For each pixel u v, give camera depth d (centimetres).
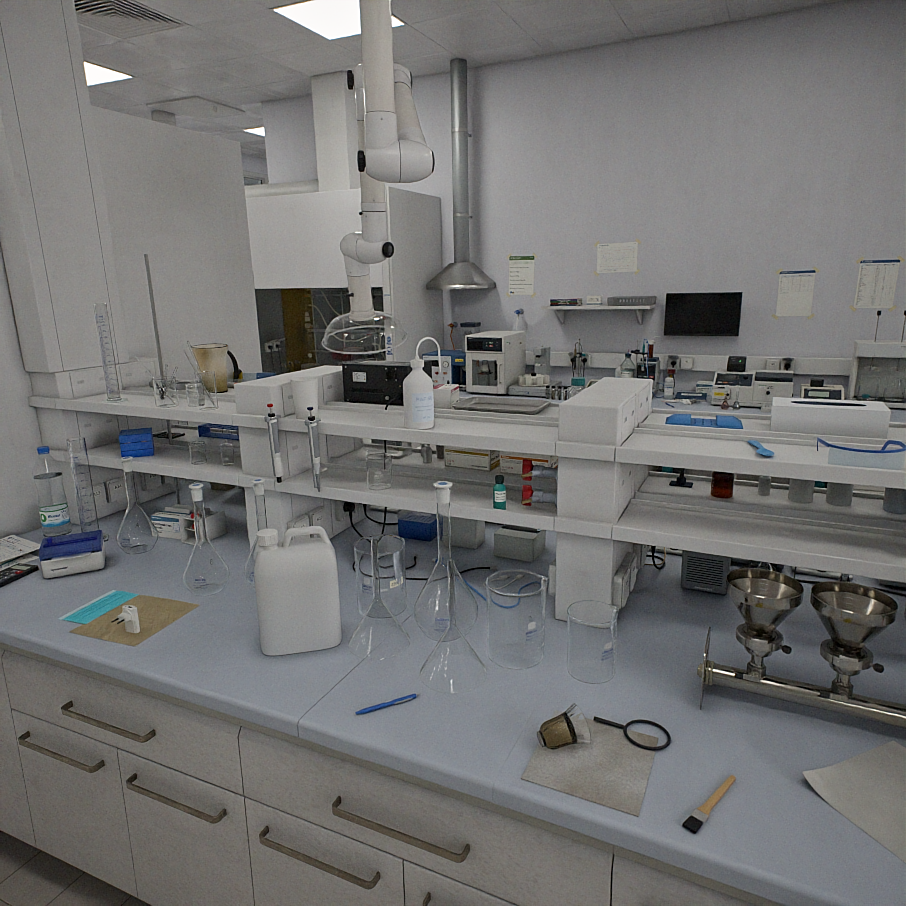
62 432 239.9
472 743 127.3
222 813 156.0
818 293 452.6
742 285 470.7
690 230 476.9
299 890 152.0
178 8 399.4
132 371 261.4
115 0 391.1
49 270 229.3
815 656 154.1
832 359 453.5
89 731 173.9
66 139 231.2
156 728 161.5
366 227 233.7
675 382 504.7
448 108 531.5
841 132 428.1
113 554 220.5
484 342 491.4
